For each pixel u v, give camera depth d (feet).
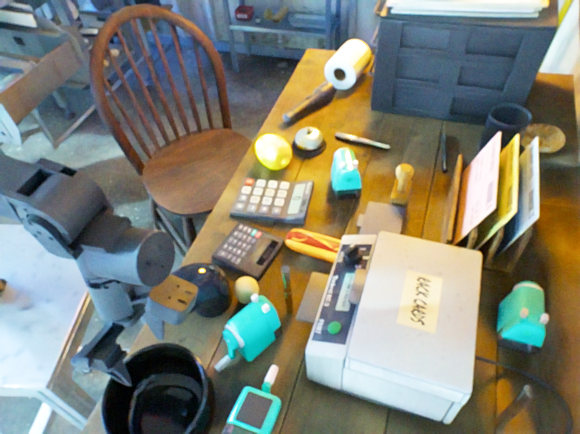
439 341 1.914
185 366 2.316
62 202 1.456
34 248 3.051
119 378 1.872
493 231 2.487
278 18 7.938
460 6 3.001
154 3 8.639
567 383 2.219
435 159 3.321
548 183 3.079
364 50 3.931
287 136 3.631
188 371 2.325
